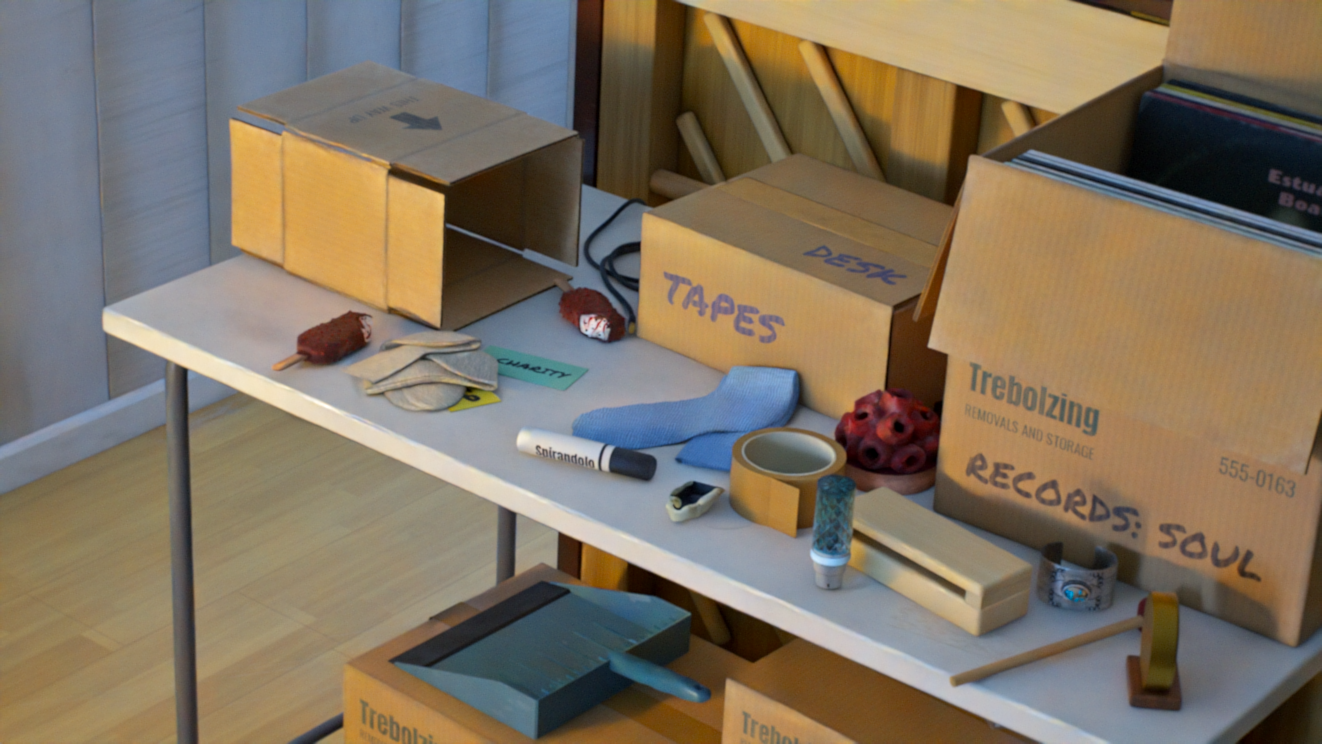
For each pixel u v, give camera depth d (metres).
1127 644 2.228
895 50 2.788
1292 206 2.403
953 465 2.381
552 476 2.439
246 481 3.947
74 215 3.836
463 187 2.885
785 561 2.323
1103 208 2.203
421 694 2.921
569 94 4.630
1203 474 2.231
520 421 2.531
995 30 2.705
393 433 2.500
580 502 2.398
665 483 2.437
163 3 3.843
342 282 2.746
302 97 2.800
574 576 3.329
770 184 2.723
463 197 2.890
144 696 3.435
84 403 3.965
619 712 2.906
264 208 2.783
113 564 3.721
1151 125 2.468
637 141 3.044
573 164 2.777
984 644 2.217
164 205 3.967
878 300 2.486
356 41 4.177
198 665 3.505
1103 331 2.215
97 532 3.796
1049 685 2.167
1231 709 2.148
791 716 2.510
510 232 2.863
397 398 2.553
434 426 2.514
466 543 3.816
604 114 3.062
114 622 3.588
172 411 2.740
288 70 4.081
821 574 2.276
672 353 2.676
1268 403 2.140
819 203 2.682
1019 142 2.326
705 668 2.994
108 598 3.641
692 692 2.843
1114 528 2.301
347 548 3.789
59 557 3.731
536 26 4.505
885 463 2.424
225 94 3.994
